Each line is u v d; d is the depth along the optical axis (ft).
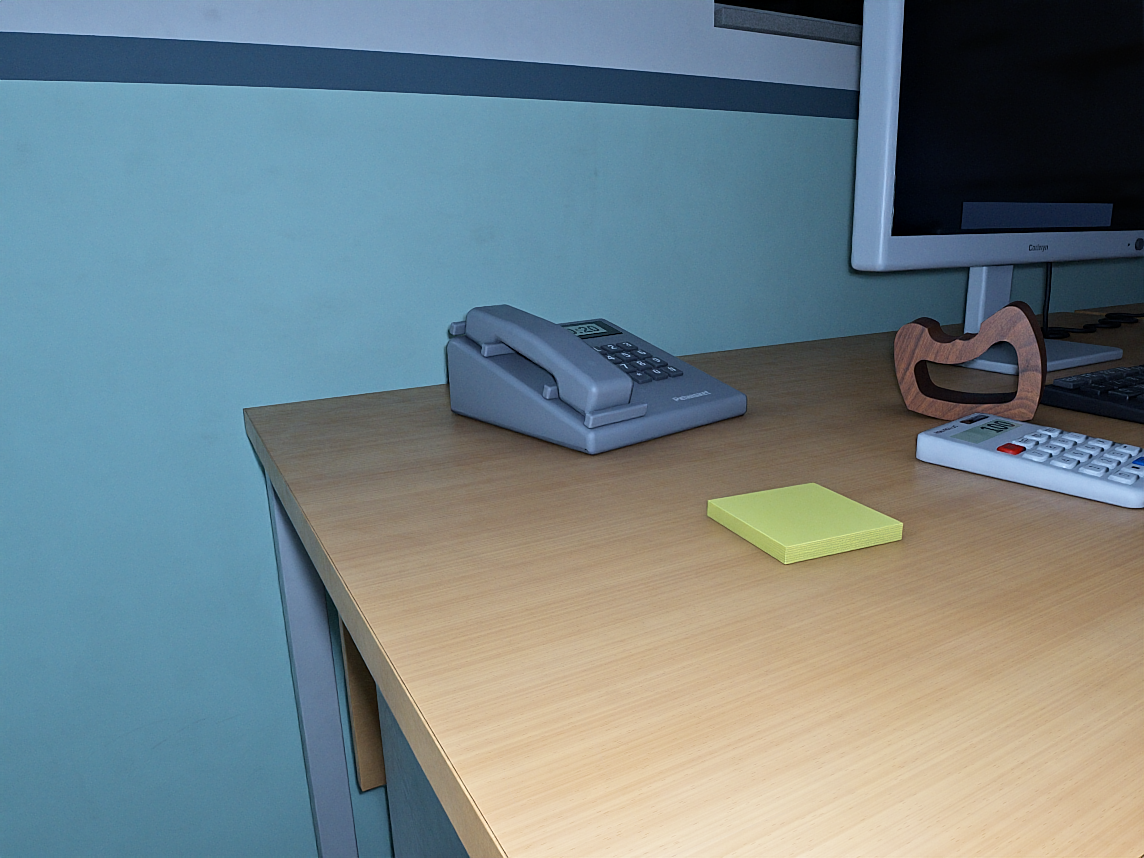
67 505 2.446
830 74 3.518
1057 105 2.828
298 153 2.551
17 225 2.229
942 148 2.583
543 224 3.014
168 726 2.740
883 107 2.464
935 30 2.459
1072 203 2.986
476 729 0.877
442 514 1.549
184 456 2.582
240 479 2.684
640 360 2.337
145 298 2.430
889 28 2.400
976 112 2.626
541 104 2.907
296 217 2.591
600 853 0.695
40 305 2.299
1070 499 1.529
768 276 3.591
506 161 2.891
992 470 1.664
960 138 2.615
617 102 3.050
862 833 0.707
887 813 0.730
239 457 2.667
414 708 0.923
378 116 2.644
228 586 2.739
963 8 2.498
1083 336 3.620
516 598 1.189
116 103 2.281
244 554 2.743
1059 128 2.860
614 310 3.244
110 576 2.549
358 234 2.697
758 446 1.959
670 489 1.660
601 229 3.136
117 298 2.393
